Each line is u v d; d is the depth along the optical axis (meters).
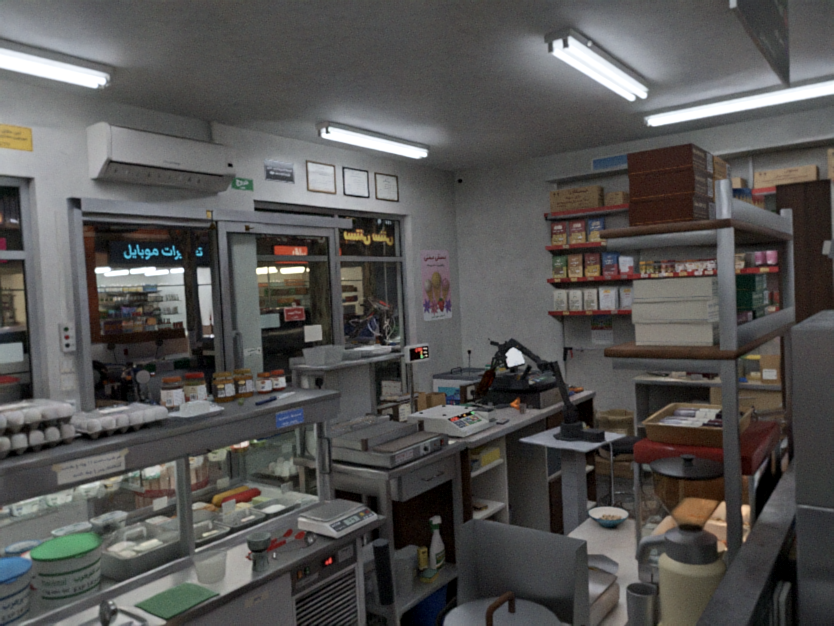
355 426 3.249
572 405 3.763
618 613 1.564
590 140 5.736
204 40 3.100
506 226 6.637
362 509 2.792
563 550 1.070
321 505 2.821
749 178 5.267
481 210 6.798
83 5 2.676
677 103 4.647
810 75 4.133
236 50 3.245
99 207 3.819
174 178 4.148
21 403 2.163
